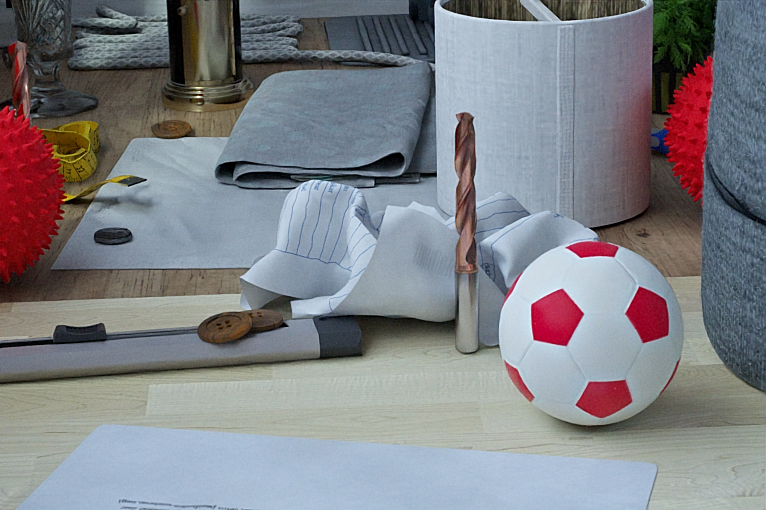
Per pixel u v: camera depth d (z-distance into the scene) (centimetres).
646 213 108.9
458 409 83.4
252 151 116.1
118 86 139.6
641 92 106.2
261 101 125.1
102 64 144.1
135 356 87.6
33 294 98.7
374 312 90.2
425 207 103.1
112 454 79.7
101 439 81.2
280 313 94.9
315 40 152.2
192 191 114.6
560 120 103.9
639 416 82.2
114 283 100.0
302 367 88.3
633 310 78.1
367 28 154.4
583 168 104.9
